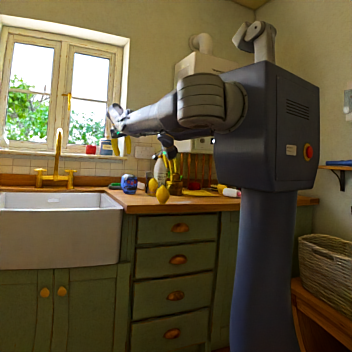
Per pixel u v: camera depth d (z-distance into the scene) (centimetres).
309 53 171.2
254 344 58.8
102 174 169.0
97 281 108.2
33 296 98.5
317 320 122.1
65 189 146.4
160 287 117.9
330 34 158.9
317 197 159.4
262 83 54.7
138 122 82.8
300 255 132.4
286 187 57.4
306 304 125.2
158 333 116.8
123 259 113.9
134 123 86.2
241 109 58.2
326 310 116.9
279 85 56.4
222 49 209.5
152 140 182.9
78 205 145.7
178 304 121.1
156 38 187.7
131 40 180.5
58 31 173.5
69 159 162.6
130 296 114.5
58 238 100.8
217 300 129.6
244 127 58.3
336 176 148.7
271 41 67.9
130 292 114.6
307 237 141.2
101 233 107.0
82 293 105.7
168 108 62.2
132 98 179.4
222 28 210.5
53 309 100.4
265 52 68.1
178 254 121.6
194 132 127.7
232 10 215.8
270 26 68.6
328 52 158.6
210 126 58.2
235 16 216.7
